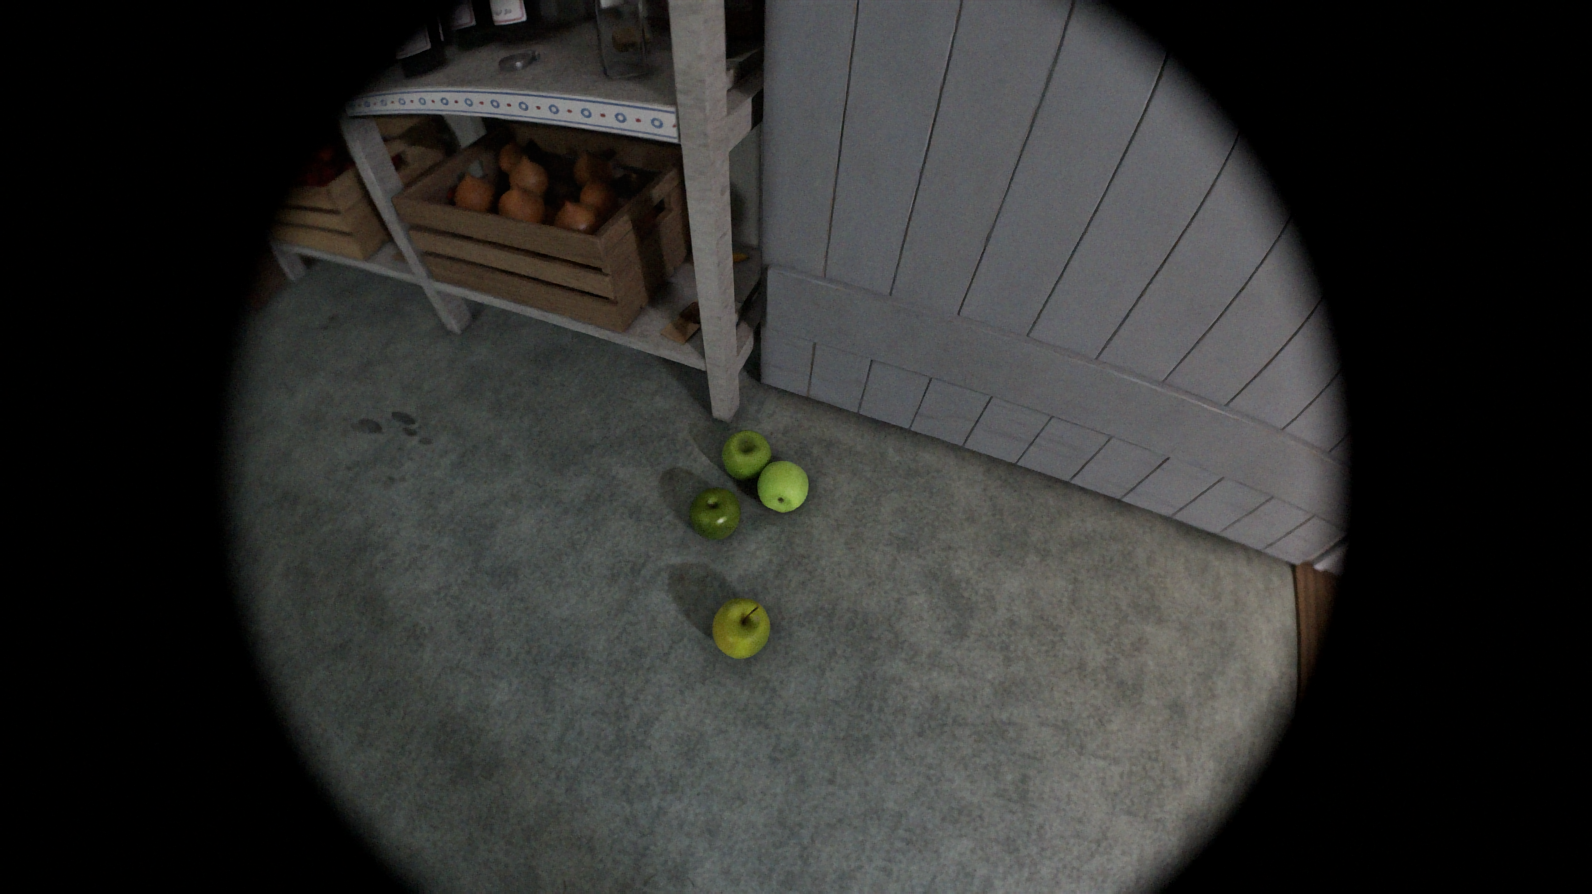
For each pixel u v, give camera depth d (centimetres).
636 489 79.4
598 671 64.4
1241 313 49.2
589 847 53.3
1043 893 51.7
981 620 70.3
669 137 48.6
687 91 44.1
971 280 61.1
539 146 87.0
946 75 43.6
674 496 79.0
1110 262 51.7
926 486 82.0
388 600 67.4
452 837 52.2
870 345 72.7
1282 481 61.8
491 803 54.8
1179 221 45.2
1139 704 64.0
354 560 70.2
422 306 101.5
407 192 71.9
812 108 50.7
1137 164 42.9
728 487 80.3
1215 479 68.9
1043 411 70.4
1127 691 65.0
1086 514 80.4
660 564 72.8
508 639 65.8
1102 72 38.0
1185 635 69.5
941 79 44.1
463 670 63.1
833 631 68.7
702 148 48.5
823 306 70.1
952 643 68.4
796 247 65.8
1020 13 36.9
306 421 83.9
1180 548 77.5
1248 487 67.3
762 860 53.6
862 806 57.2
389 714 59.1
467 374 91.2
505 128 85.0
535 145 87.0
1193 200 43.0
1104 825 55.7
